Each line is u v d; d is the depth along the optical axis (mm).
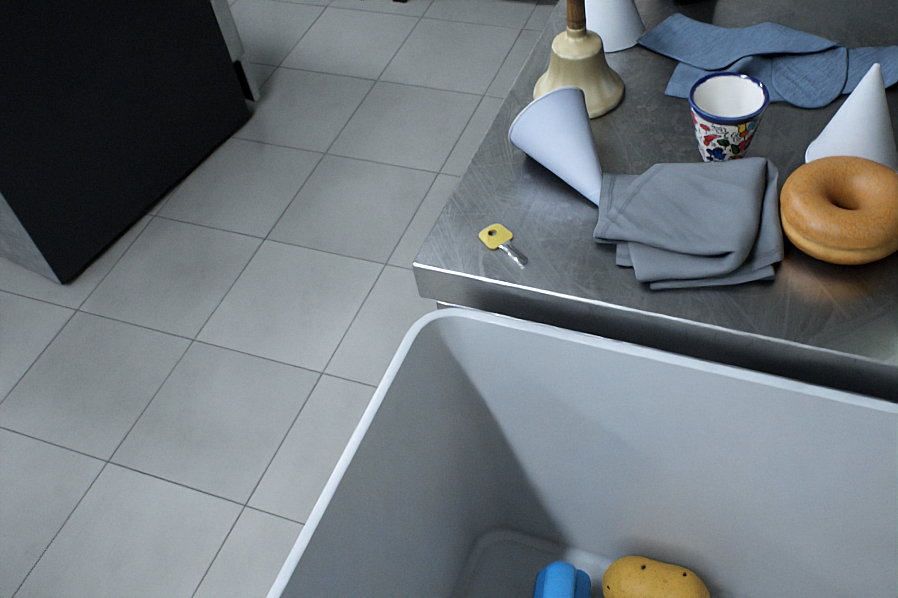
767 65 832
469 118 2290
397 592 754
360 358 1829
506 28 2531
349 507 647
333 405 1761
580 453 783
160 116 2118
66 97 1887
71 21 1840
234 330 1916
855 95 695
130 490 1687
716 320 655
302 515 1613
